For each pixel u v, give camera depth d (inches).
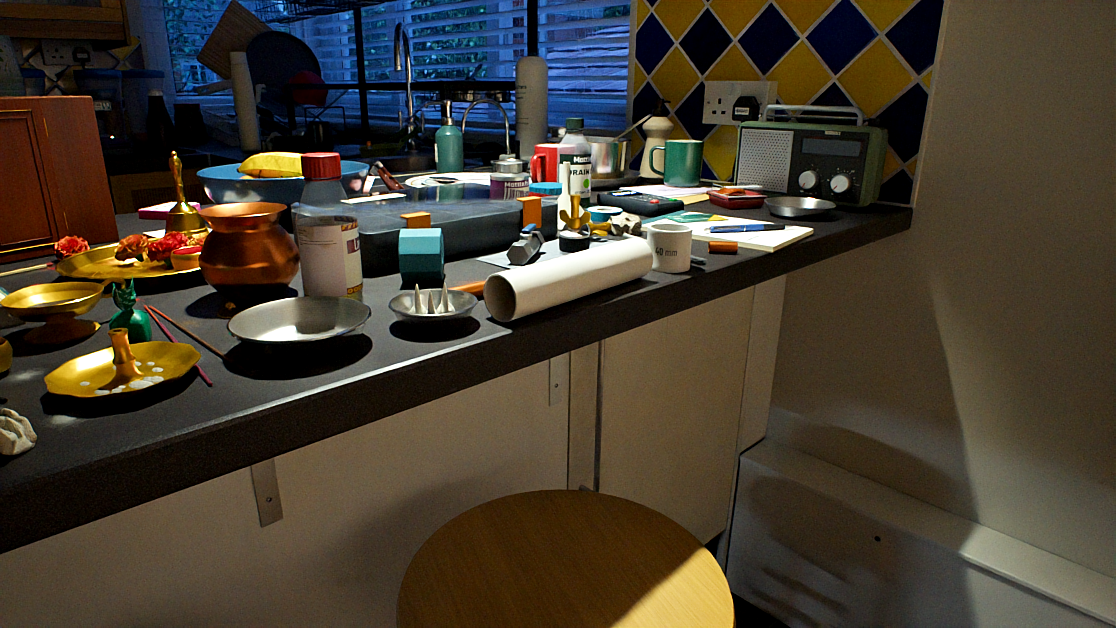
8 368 17.77
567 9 67.55
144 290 25.44
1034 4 37.66
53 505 13.43
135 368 17.36
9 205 28.86
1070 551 42.28
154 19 92.93
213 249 22.96
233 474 25.13
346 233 22.02
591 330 24.12
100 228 32.95
